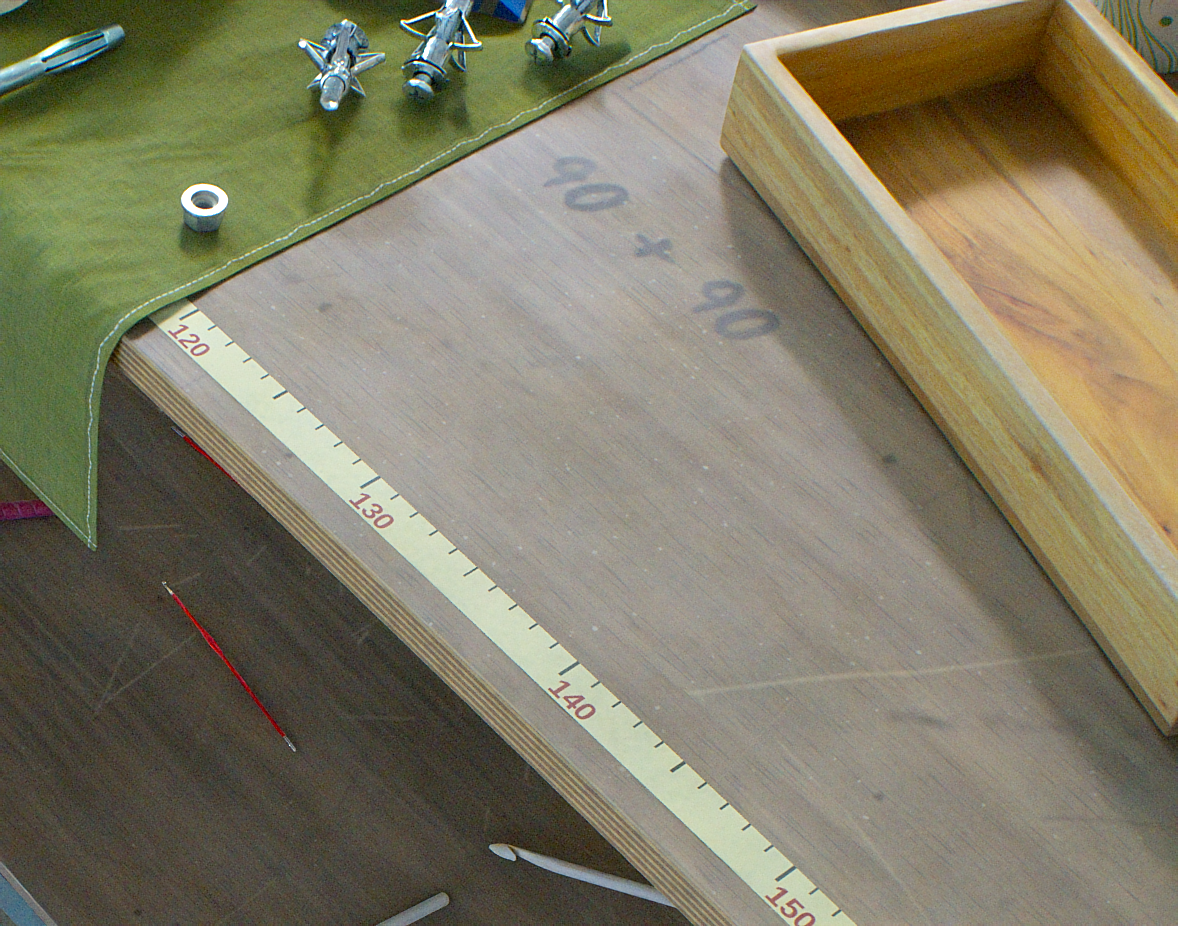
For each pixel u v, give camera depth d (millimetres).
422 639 856
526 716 830
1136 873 808
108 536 1631
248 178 961
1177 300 938
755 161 961
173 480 1660
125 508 1645
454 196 963
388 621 868
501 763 1549
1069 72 983
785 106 928
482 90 996
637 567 866
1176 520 877
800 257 954
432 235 950
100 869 1494
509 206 961
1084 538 841
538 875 1506
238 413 896
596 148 982
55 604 1599
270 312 924
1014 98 997
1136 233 957
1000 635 858
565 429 899
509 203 962
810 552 874
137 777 1531
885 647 853
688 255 951
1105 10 1017
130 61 995
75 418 954
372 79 996
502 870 1507
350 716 1563
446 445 892
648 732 828
